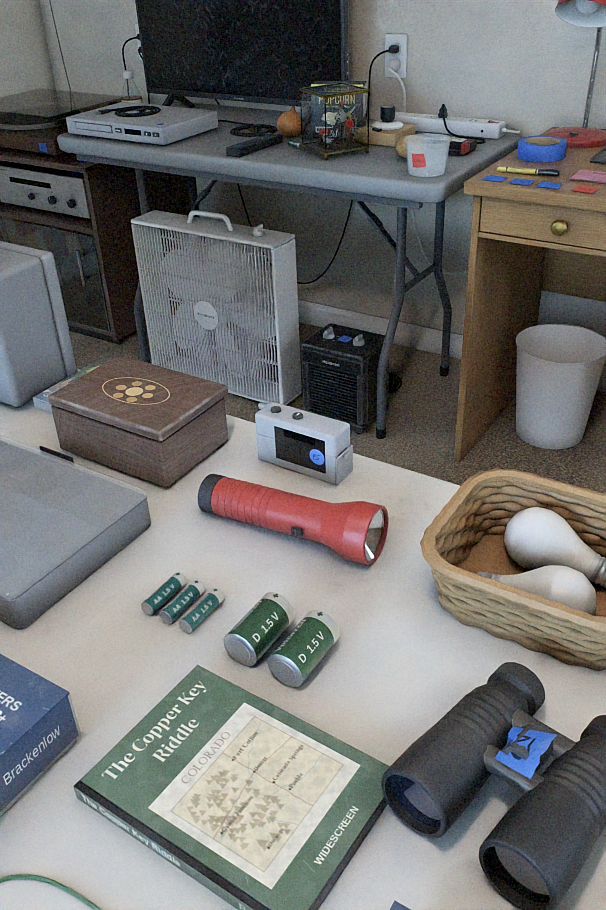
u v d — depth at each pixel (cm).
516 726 59.8
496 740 58.6
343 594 77.3
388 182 192.5
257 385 261.1
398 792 57.8
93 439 94.7
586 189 176.2
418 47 236.7
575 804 53.2
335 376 233.4
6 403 108.0
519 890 52.9
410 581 78.5
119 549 83.1
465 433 223.9
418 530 84.8
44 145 267.4
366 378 230.0
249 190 291.6
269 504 82.8
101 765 61.1
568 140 206.3
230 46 242.1
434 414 248.5
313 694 67.7
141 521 85.0
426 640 72.2
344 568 80.4
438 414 248.5
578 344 232.1
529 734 57.8
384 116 219.4
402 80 243.7
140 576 80.4
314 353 232.9
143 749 62.1
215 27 241.7
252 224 298.1
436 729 58.6
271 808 57.7
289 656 66.8
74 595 78.5
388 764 61.9
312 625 69.6
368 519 77.6
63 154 273.5
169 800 58.5
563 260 239.4
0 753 57.4
